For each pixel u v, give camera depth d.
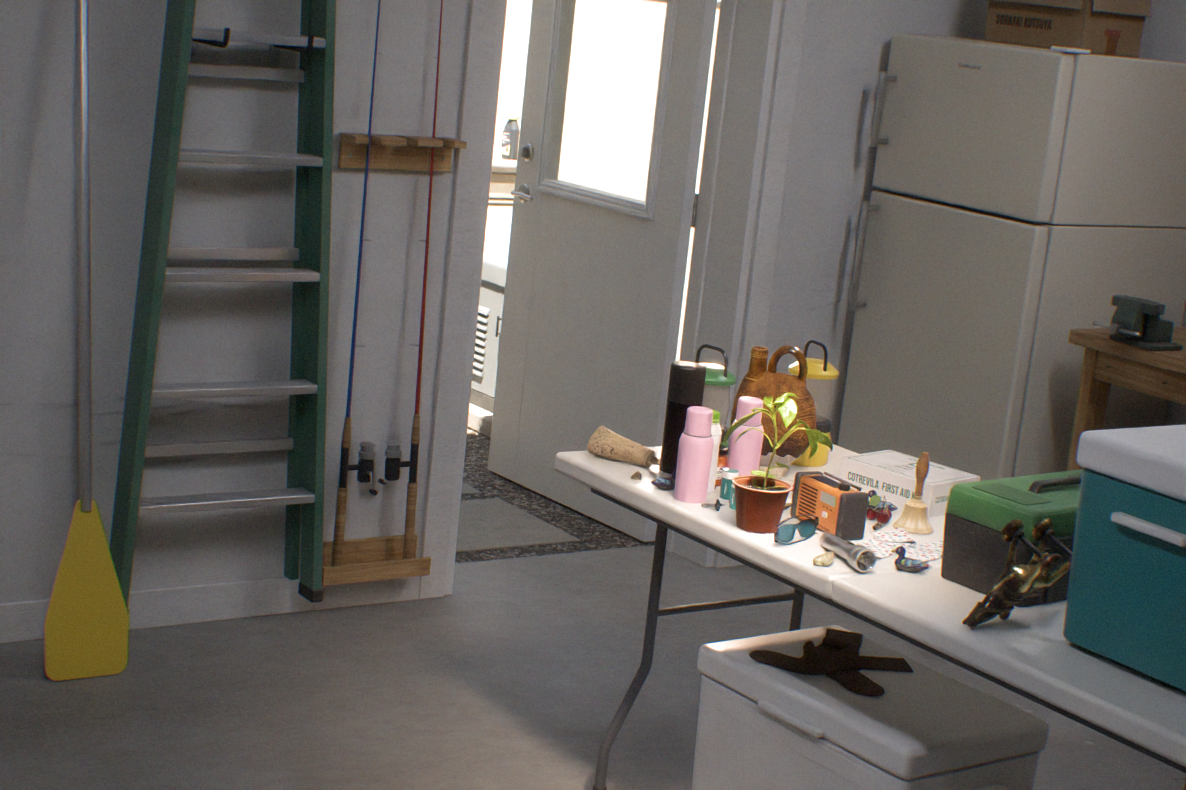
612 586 5.939
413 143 5.219
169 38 4.766
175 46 4.737
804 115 6.038
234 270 4.957
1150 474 3.198
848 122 6.144
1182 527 3.155
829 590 3.645
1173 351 5.473
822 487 3.927
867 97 6.164
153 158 4.856
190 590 5.211
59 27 4.688
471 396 7.813
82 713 4.568
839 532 3.874
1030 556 3.546
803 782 3.961
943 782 3.802
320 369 5.122
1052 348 5.790
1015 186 5.698
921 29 6.226
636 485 4.141
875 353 6.195
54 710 4.568
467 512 6.548
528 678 5.099
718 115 6.081
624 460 4.310
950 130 5.899
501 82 9.479
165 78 4.780
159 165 4.799
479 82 5.349
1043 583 3.454
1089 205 5.739
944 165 5.924
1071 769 4.878
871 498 4.039
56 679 4.736
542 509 6.697
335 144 5.167
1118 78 5.685
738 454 4.181
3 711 4.531
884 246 6.145
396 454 5.393
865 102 6.164
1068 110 5.611
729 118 6.055
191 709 4.660
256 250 5.054
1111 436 3.286
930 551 3.867
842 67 6.079
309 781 4.331
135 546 5.108
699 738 4.215
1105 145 5.719
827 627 4.395
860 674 4.097
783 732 3.996
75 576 4.744
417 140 5.201
